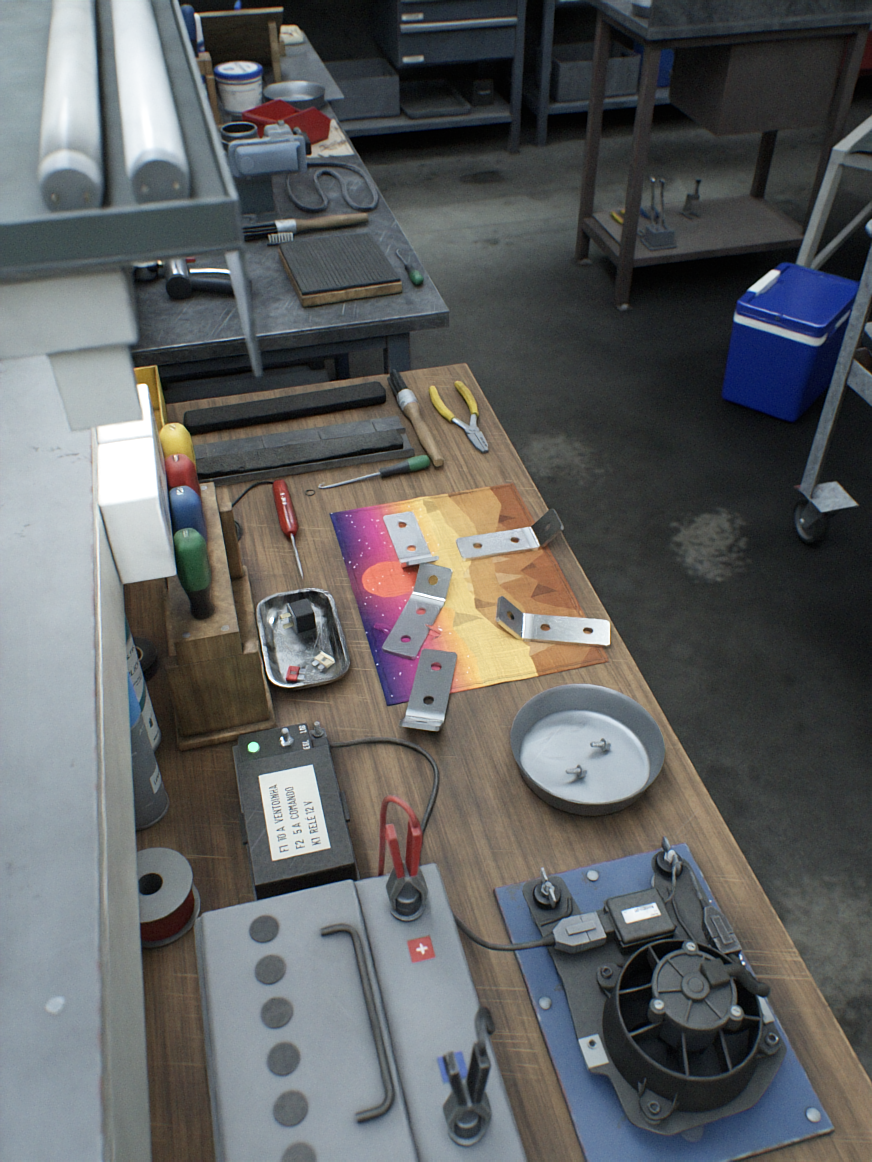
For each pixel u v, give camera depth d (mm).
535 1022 817
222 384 2868
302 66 2813
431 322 1650
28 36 645
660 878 873
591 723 1045
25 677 612
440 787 989
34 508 736
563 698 1045
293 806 902
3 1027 454
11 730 581
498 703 1070
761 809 1995
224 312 1644
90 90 494
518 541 1267
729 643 2336
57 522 724
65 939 485
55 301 423
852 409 3074
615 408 3085
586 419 3040
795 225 3680
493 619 1163
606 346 3369
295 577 1221
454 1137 591
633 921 816
